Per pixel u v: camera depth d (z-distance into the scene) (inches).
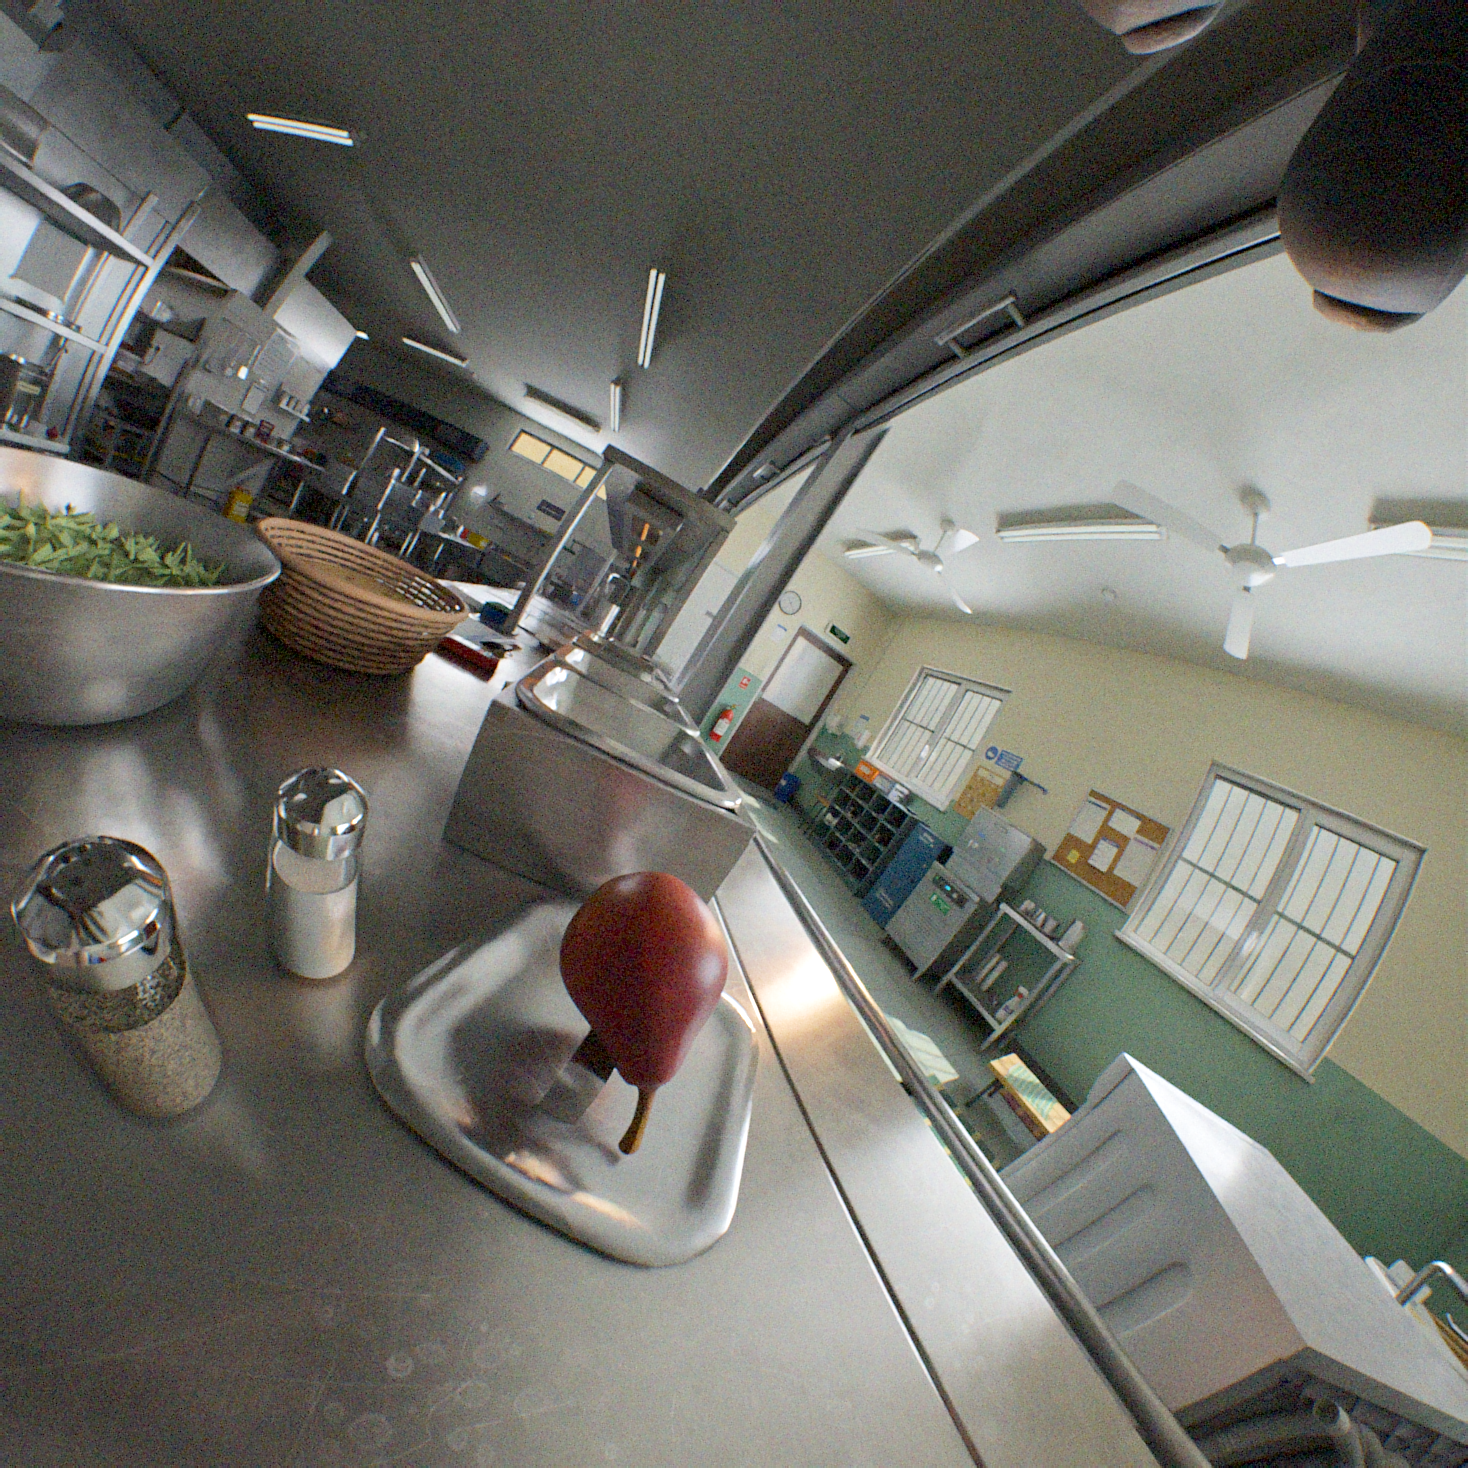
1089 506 61.39
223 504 72.61
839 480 36.04
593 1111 4.57
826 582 198.57
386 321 97.52
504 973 6.19
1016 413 54.03
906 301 22.20
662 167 28.93
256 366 51.32
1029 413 51.86
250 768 5.06
